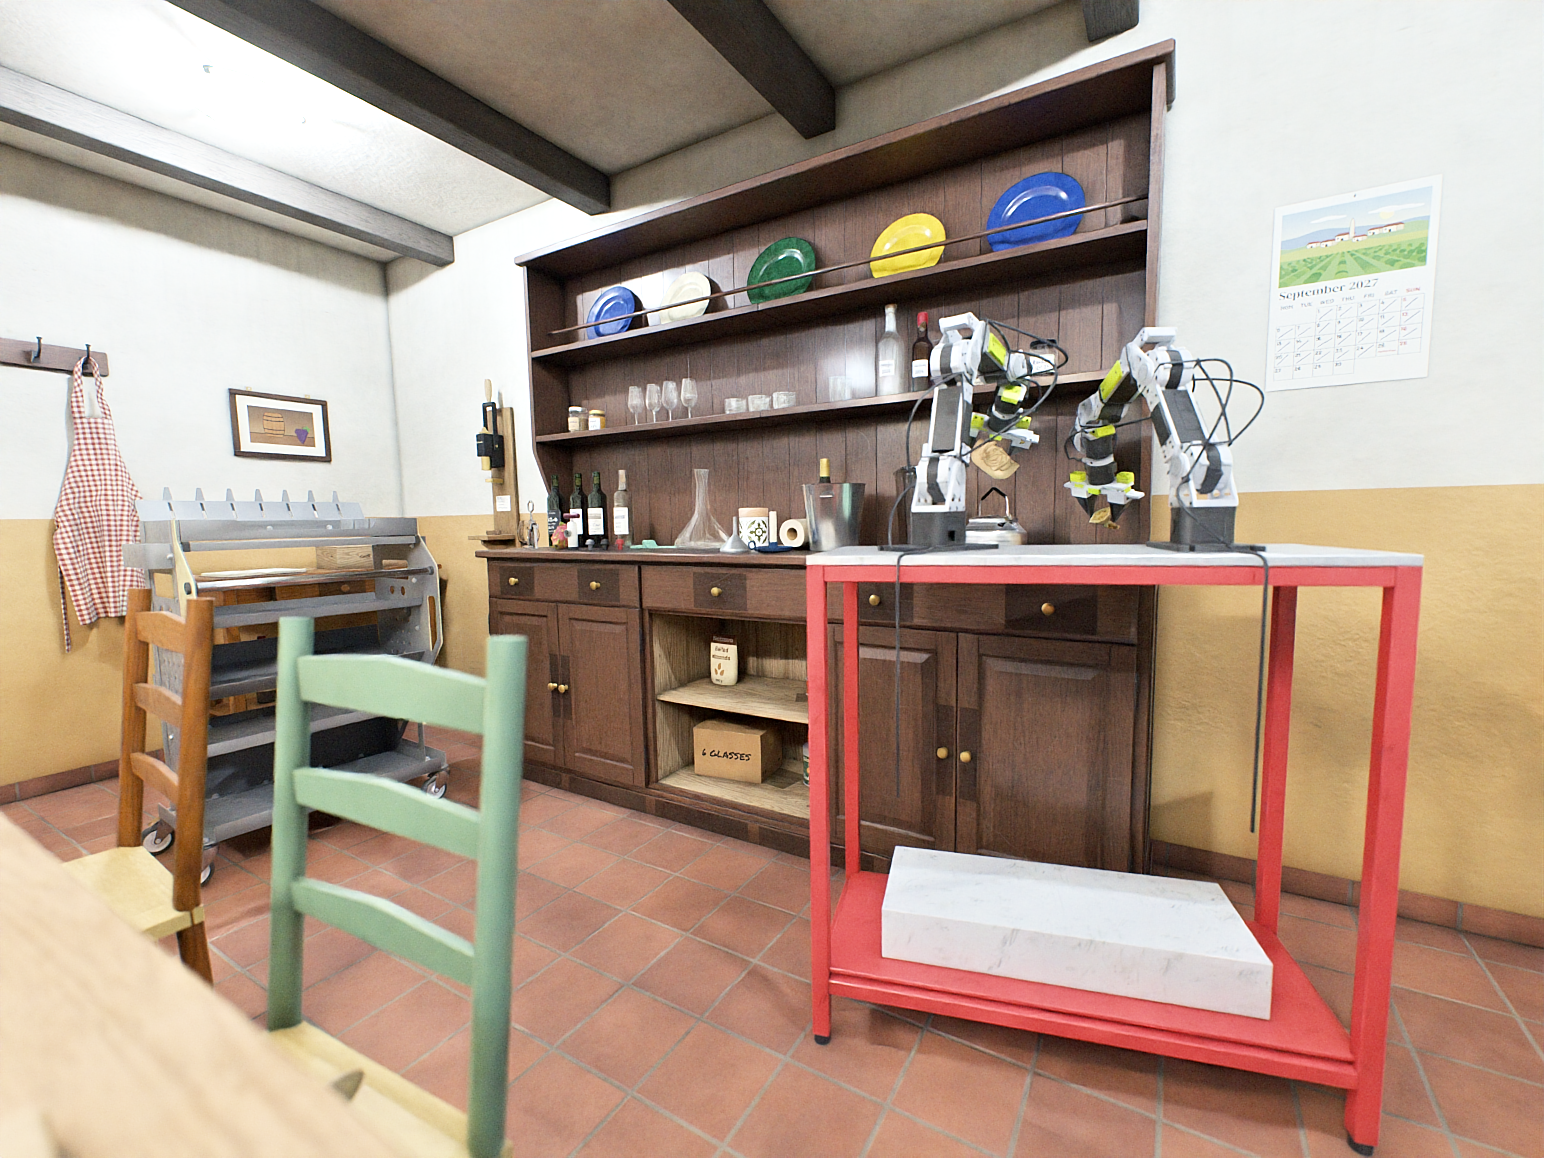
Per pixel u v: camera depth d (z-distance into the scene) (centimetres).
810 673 119.4
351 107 221.7
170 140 232.1
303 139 239.5
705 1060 123.2
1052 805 157.3
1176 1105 112.2
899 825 178.7
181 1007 33.6
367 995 141.8
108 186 262.6
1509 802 150.9
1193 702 181.1
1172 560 101.8
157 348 276.9
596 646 231.4
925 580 112.4
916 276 187.2
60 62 198.1
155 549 180.6
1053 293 186.6
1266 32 160.2
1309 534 164.9
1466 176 145.3
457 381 331.8
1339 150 155.5
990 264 178.6
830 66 205.7
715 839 208.4
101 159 250.2
